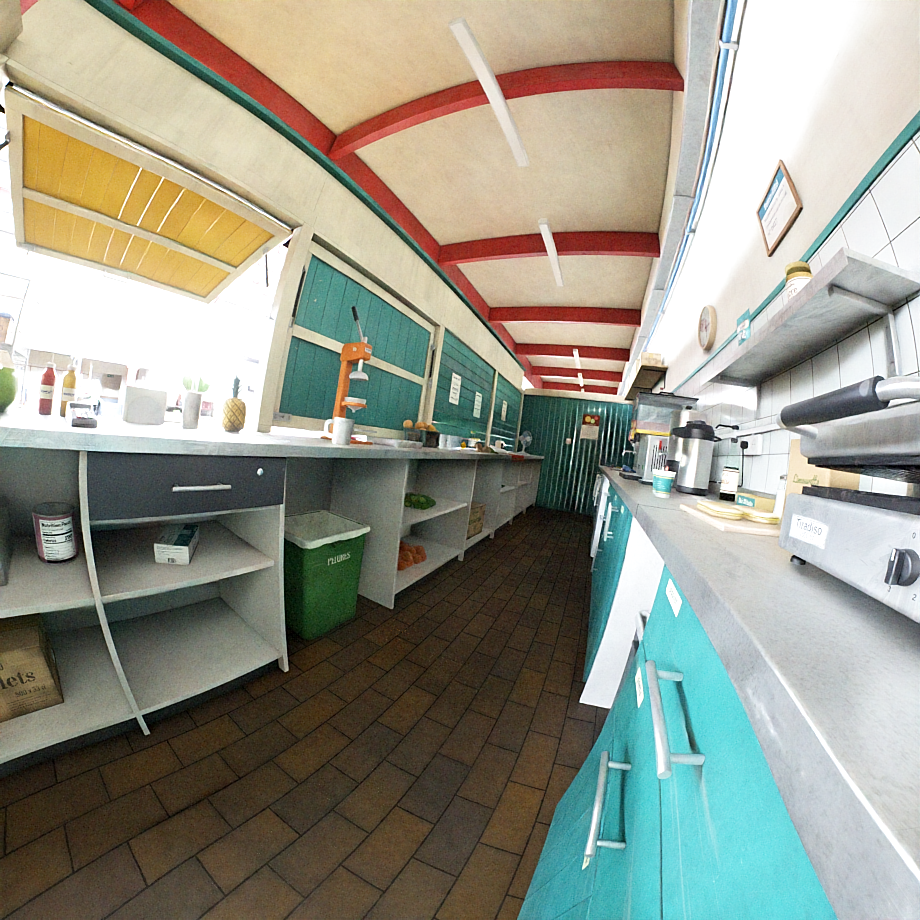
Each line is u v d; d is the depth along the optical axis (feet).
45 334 20.525
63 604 1.045
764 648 0.365
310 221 4.320
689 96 2.369
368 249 5.921
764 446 2.910
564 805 1.306
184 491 2.080
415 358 8.284
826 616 0.388
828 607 0.424
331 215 4.838
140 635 2.319
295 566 3.906
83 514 1.292
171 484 1.968
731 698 0.443
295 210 3.995
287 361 4.791
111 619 2.216
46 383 1.413
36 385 19.293
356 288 5.920
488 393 13.463
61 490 1.805
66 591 1.161
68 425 1.302
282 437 3.935
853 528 0.471
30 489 1.417
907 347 0.608
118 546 2.177
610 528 5.025
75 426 1.329
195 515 2.252
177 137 1.869
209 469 2.290
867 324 0.978
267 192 3.445
